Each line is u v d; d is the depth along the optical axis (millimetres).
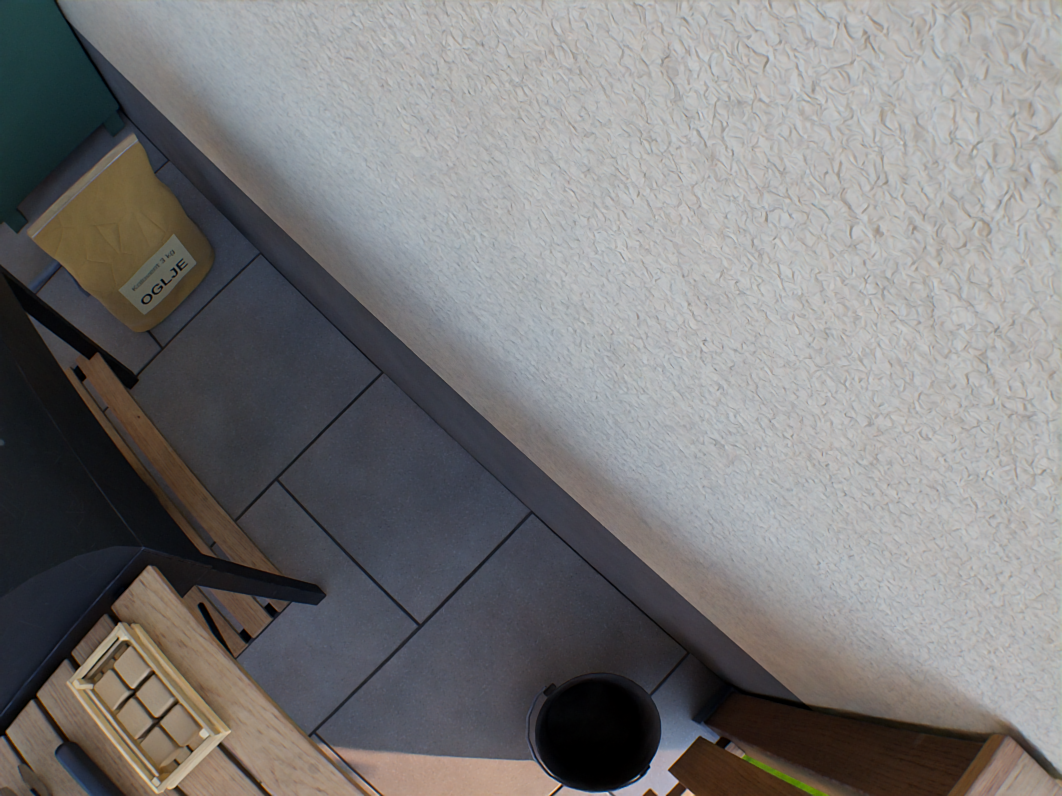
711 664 1325
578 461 873
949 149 197
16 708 613
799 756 826
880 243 254
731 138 276
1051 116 156
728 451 516
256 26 553
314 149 706
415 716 1365
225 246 1650
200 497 1289
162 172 1715
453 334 857
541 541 1466
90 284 1335
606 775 1230
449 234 608
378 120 528
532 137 390
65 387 834
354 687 1380
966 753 512
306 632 1410
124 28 955
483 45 351
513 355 739
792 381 380
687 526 738
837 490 430
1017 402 249
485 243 564
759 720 1061
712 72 254
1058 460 248
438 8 350
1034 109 159
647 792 1227
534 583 1442
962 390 274
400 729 1357
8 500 545
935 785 516
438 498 1489
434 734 1355
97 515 616
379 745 1347
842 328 312
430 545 1463
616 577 1341
